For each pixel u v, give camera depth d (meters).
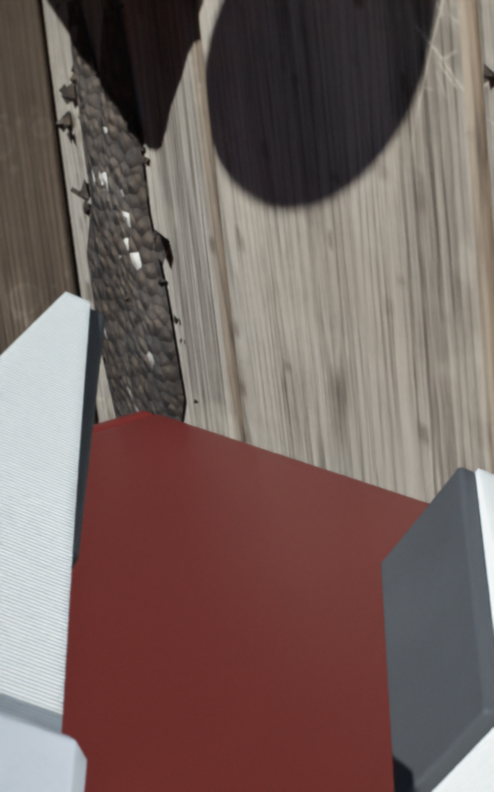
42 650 0.132
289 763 0.268
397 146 0.364
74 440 0.154
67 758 0.120
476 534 0.179
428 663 0.175
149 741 0.284
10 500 0.143
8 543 0.139
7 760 0.117
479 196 0.346
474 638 0.169
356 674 0.298
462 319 0.360
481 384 0.360
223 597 0.345
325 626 0.321
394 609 0.187
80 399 0.159
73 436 0.154
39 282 0.529
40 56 0.511
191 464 0.442
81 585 0.365
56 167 0.523
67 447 0.153
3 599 0.134
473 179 0.345
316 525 0.379
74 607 0.353
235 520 0.391
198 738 0.283
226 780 0.266
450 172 0.350
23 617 0.134
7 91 0.508
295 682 0.298
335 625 0.321
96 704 0.303
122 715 0.296
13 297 0.526
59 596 0.138
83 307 0.170
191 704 0.296
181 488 0.423
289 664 0.307
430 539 0.185
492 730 0.163
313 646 0.313
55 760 0.119
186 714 0.293
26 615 0.134
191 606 0.343
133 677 0.312
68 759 0.120
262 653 0.313
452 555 0.179
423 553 0.185
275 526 0.383
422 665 0.176
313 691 0.294
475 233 0.349
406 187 0.365
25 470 0.147
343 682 0.295
